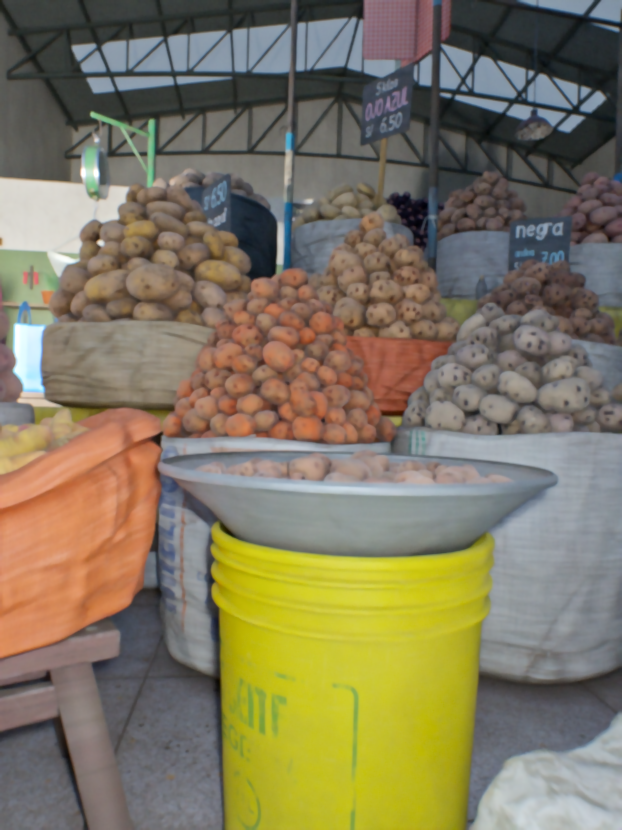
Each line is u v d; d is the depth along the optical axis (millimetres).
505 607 1016
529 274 1748
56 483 489
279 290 1203
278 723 522
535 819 421
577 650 1015
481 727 908
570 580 1003
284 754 520
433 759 525
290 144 2611
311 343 1084
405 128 2083
